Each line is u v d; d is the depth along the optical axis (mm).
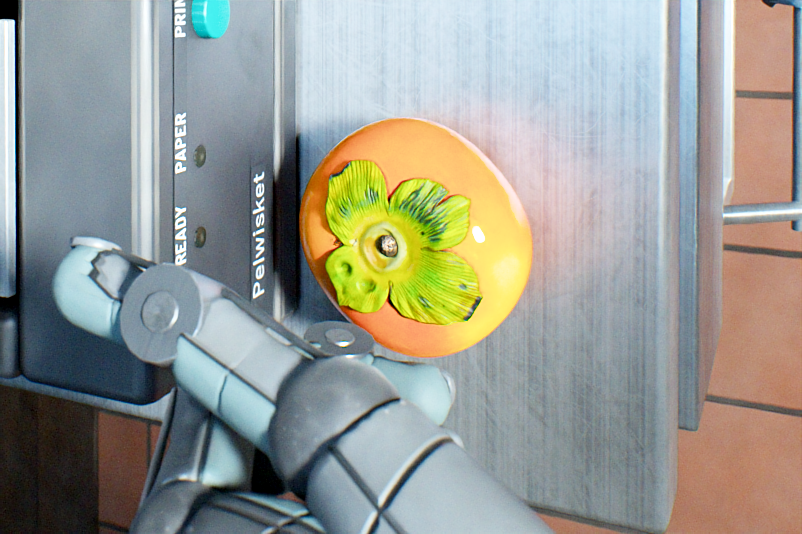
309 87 413
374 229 344
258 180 380
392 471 177
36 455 1469
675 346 373
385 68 399
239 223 368
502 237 334
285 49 399
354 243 347
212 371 206
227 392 203
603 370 364
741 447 1053
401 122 356
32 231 337
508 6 377
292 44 405
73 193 329
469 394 386
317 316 414
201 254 345
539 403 374
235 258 365
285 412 193
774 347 1038
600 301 364
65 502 1447
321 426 189
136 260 236
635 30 357
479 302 332
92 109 325
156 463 216
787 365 1033
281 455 192
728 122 897
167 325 215
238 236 367
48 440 1459
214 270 352
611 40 361
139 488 1390
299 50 415
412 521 169
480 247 332
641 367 358
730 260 1055
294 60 407
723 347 1059
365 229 346
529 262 343
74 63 328
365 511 173
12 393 1487
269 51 387
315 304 414
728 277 1056
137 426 1390
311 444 189
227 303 218
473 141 383
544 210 372
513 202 344
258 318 217
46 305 335
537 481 375
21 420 1480
